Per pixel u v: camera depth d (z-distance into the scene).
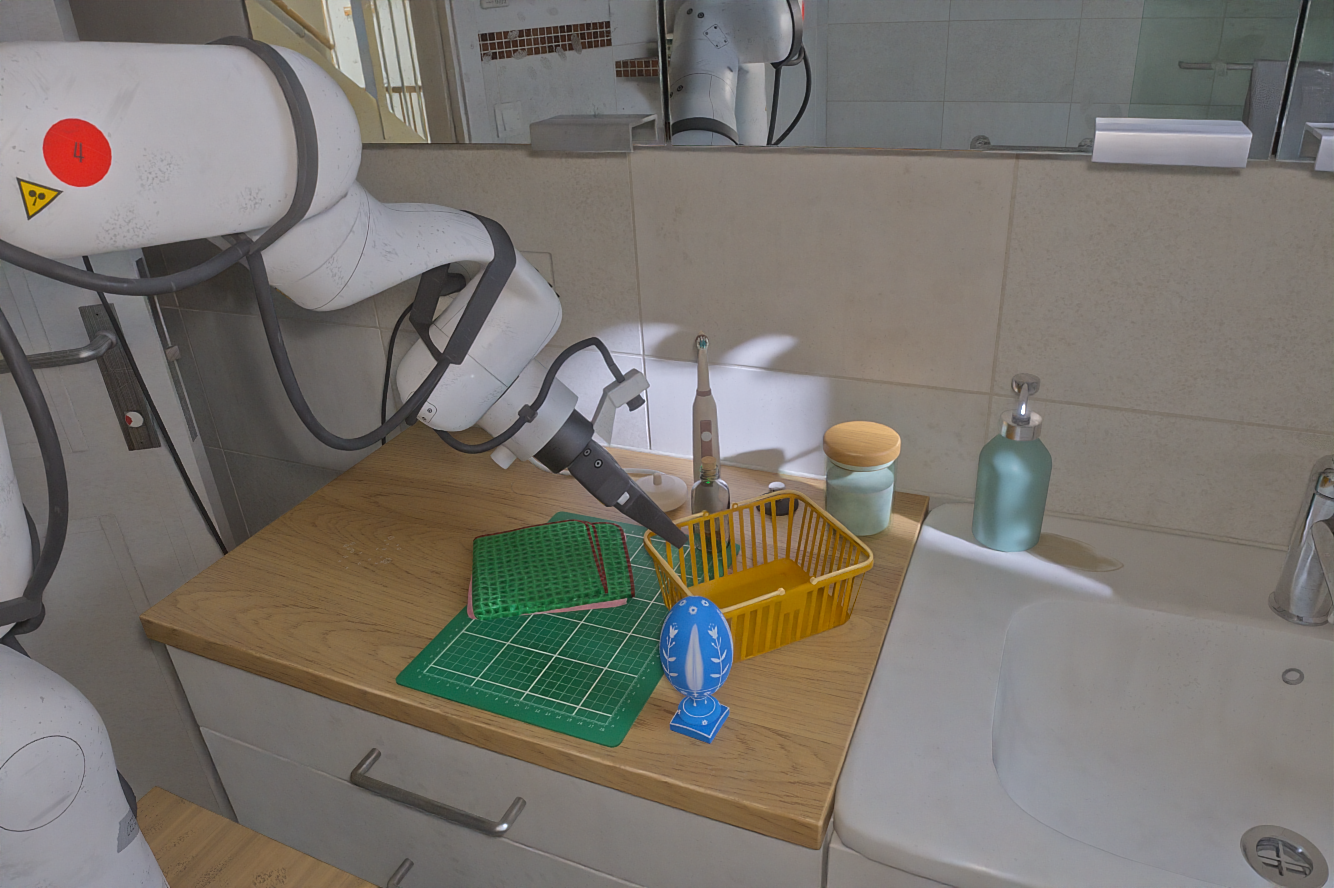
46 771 0.424
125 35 1.197
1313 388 0.809
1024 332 0.894
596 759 0.698
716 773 0.677
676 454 1.128
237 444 1.480
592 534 0.958
